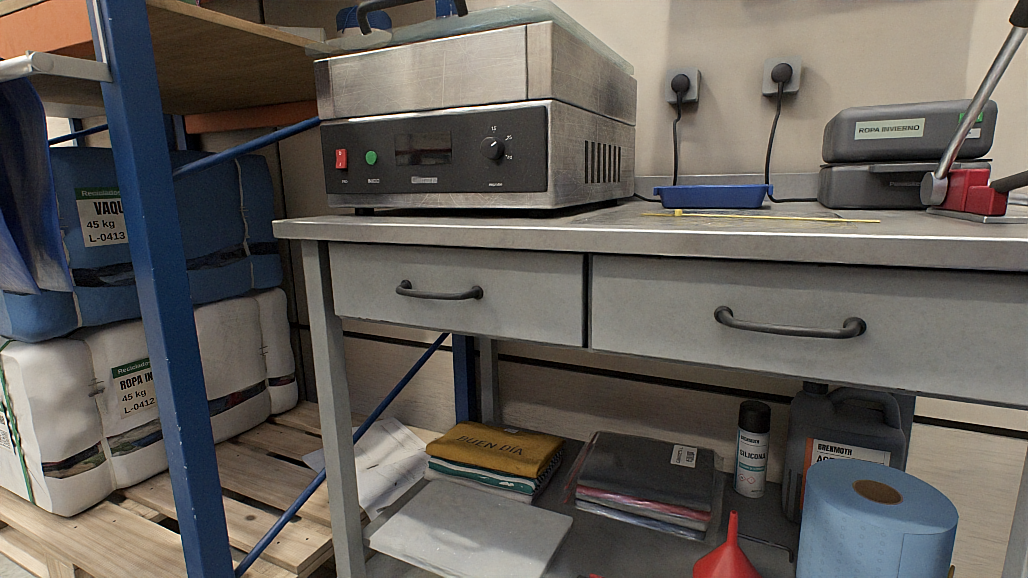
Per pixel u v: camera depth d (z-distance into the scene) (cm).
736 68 111.9
